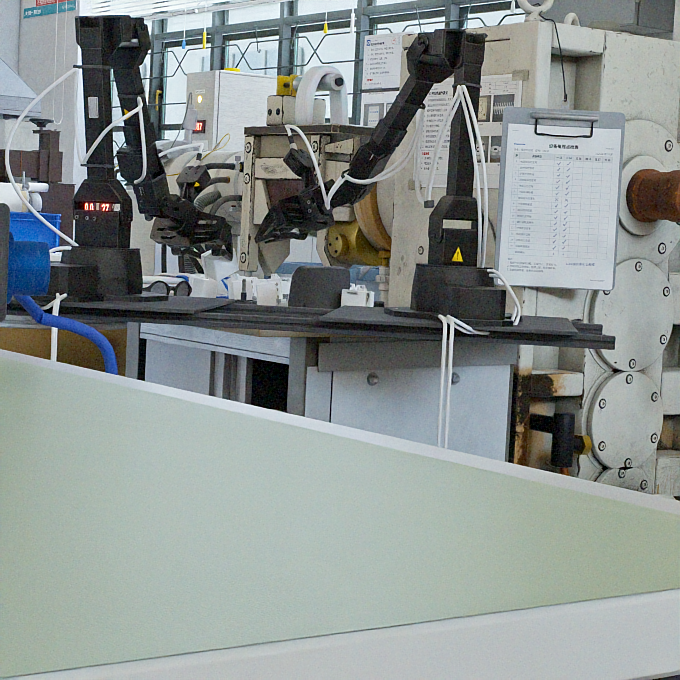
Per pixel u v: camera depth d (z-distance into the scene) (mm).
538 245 3035
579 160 3025
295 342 2634
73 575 303
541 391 3099
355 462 464
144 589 295
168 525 356
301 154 2796
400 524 371
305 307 2758
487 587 311
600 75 3124
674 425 3431
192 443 485
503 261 3036
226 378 2827
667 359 3405
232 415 559
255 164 3978
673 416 3431
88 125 2588
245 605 286
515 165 3023
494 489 428
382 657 277
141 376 3068
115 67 2630
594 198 3030
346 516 378
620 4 4681
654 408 3257
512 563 334
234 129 6240
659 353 3251
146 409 563
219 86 6186
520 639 295
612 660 310
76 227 2627
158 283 2982
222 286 3383
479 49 2544
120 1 7567
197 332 2887
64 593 288
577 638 304
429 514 386
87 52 2564
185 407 575
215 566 317
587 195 3030
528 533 369
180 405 580
